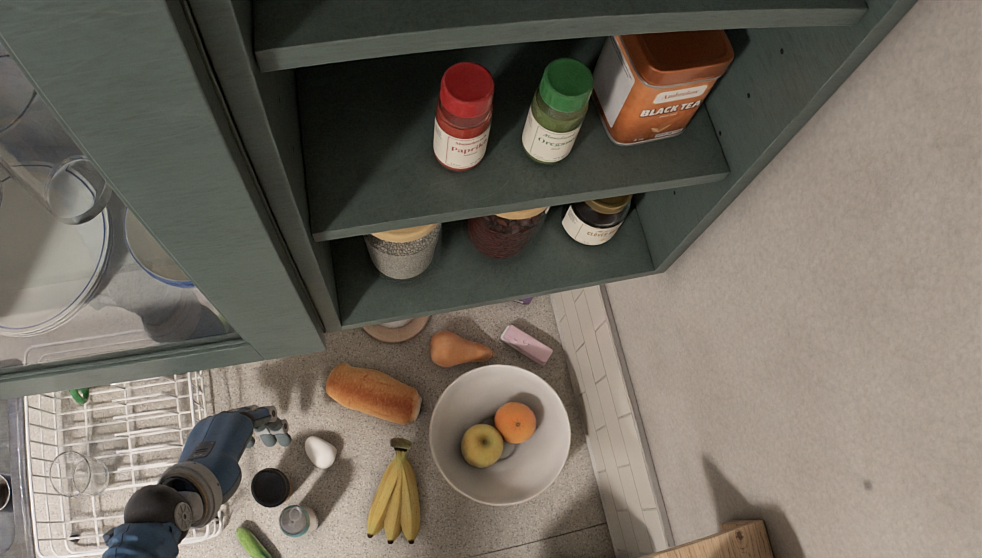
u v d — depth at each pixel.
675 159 0.620
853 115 0.479
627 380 1.034
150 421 1.144
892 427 0.479
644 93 0.541
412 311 0.759
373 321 0.749
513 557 1.180
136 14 0.232
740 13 0.391
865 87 0.461
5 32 0.214
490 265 0.798
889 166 0.451
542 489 1.158
